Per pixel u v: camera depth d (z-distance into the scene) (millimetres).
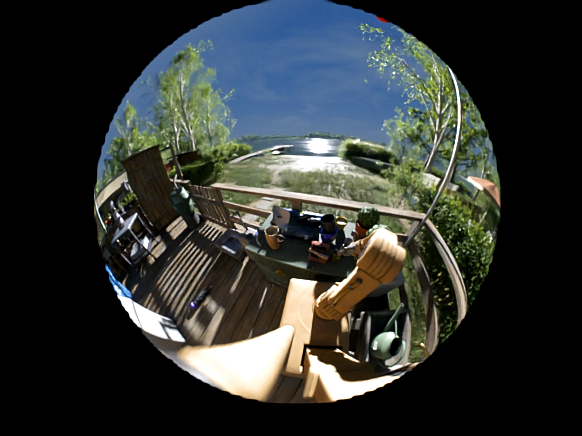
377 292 689
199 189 1351
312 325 277
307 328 268
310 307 339
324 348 196
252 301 856
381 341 263
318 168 6389
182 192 1388
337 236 719
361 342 335
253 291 950
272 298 904
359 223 677
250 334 567
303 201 838
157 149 1167
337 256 521
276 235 587
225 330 543
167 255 1075
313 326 273
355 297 167
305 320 295
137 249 669
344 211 2928
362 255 160
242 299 857
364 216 585
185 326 406
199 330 444
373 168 7059
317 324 279
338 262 557
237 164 8611
